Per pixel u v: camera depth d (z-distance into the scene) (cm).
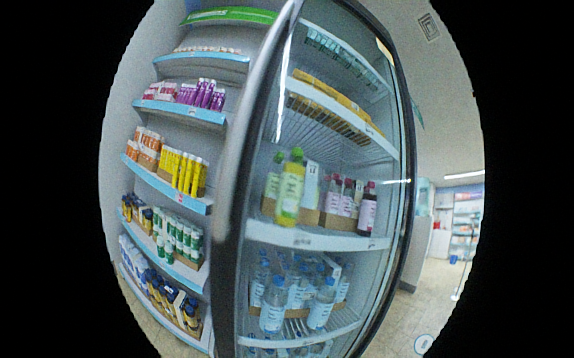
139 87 32.3
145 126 51.5
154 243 38.9
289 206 30.1
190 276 41.9
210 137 73.1
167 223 45.6
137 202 38.3
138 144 37.8
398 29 51.6
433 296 56.7
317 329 30.6
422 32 29.9
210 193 71.7
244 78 72.6
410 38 48.8
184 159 46.2
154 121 56.7
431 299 55.0
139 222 35.3
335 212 43.2
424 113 113.7
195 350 24.0
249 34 82.5
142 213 40.1
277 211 30.8
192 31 64.7
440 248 192.1
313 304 34.7
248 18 61.7
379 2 40.6
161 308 23.2
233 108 78.0
